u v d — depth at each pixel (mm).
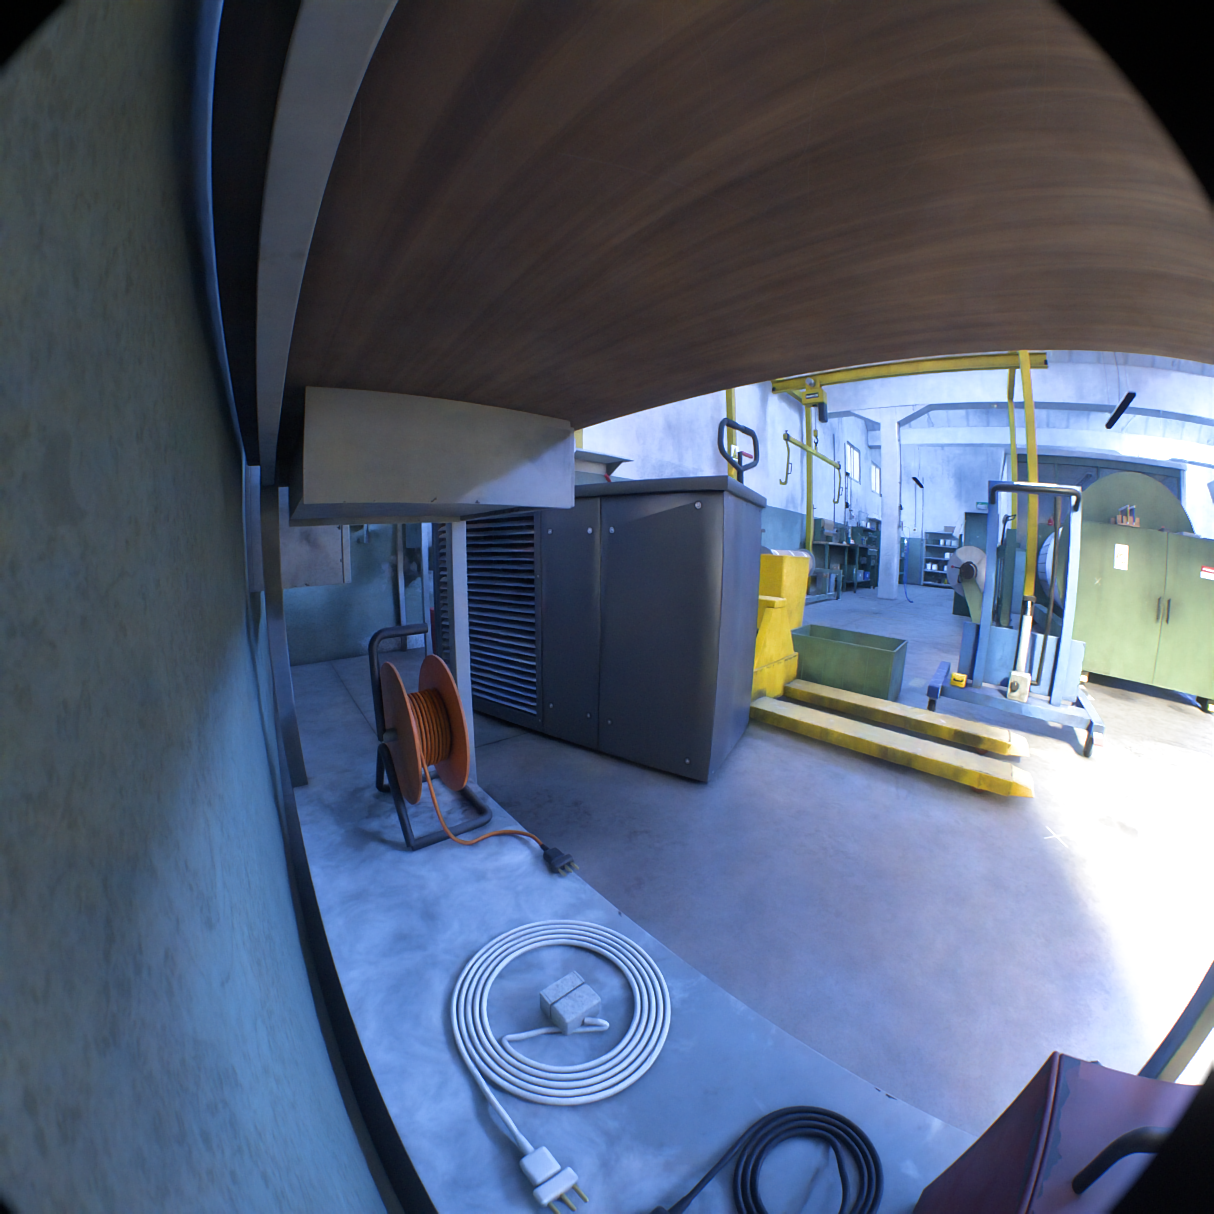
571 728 1577
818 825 1038
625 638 1389
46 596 59
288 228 130
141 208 74
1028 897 586
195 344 211
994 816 894
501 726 1782
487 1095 309
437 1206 203
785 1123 258
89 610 83
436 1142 261
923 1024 438
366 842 711
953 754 1128
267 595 790
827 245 195
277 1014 205
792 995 572
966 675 1530
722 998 418
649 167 160
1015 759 1158
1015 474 4181
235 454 591
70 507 70
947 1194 101
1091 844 628
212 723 262
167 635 169
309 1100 181
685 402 4644
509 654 1748
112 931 61
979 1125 240
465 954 497
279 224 126
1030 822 814
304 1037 263
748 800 1198
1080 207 68
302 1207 79
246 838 311
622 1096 315
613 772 1406
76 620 74
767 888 841
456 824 786
